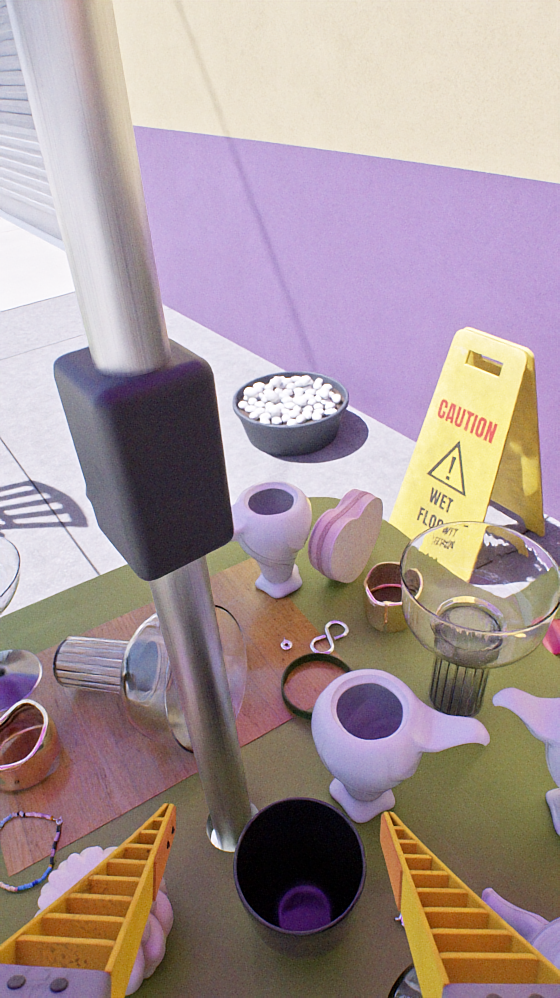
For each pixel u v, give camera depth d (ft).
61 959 0.557
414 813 1.623
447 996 0.512
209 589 1.094
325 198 6.908
